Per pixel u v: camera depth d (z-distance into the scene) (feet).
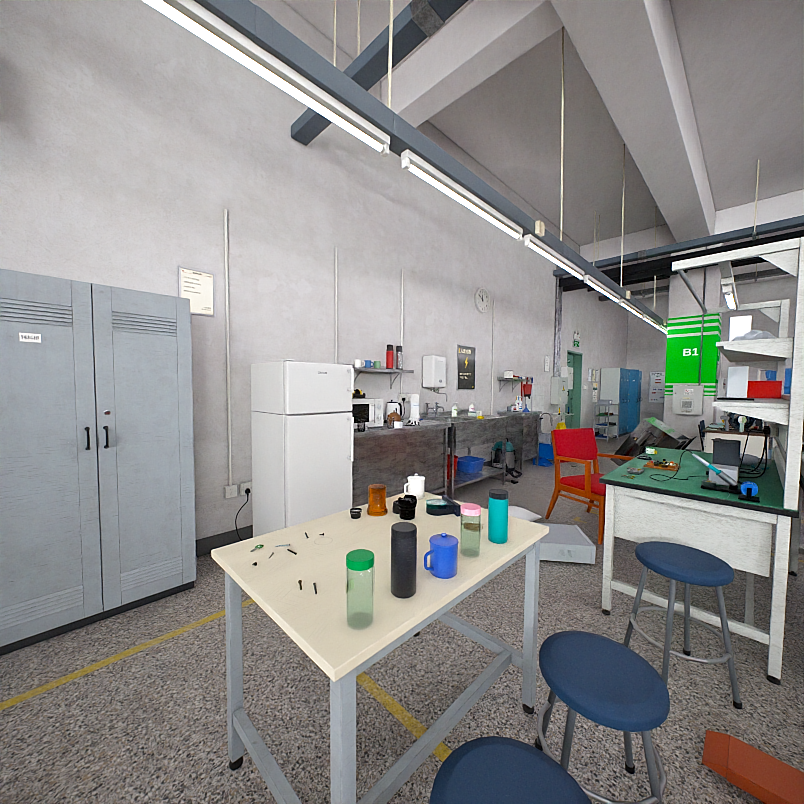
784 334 8.071
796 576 8.009
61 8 6.652
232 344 9.072
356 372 11.934
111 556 6.294
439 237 14.709
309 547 3.906
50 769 3.879
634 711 3.022
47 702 4.693
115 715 4.517
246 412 9.394
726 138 14.775
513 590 7.368
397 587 2.976
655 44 8.726
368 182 11.962
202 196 8.449
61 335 5.725
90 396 6.006
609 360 32.571
